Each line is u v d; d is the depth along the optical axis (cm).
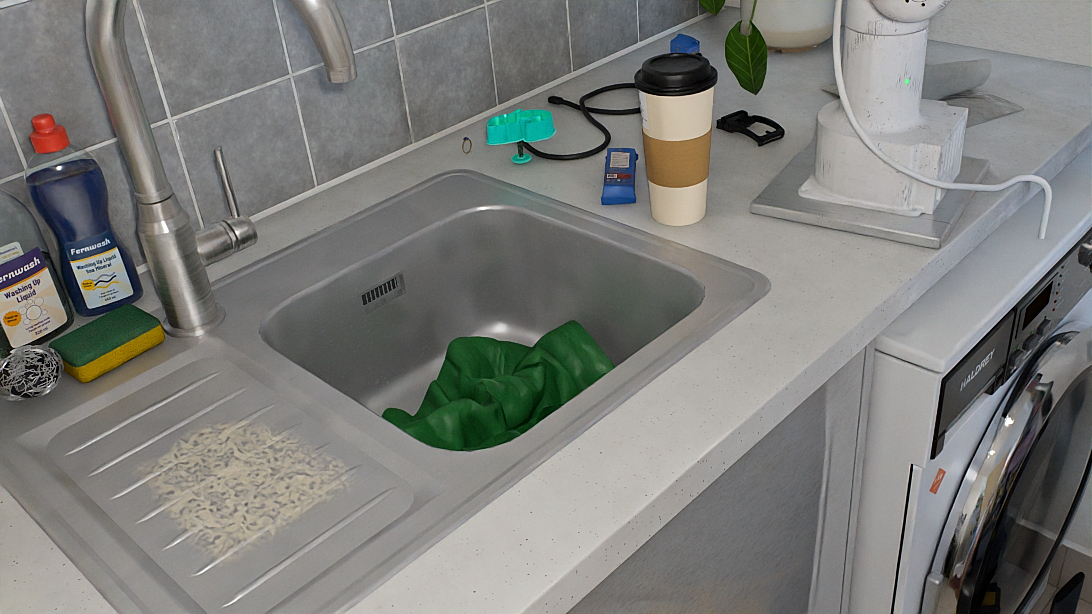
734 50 129.1
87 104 100.9
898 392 102.2
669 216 108.4
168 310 97.4
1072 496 147.1
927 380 99.1
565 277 114.4
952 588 117.4
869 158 103.3
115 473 82.8
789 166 115.8
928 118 105.4
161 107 106.5
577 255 111.4
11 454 85.0
